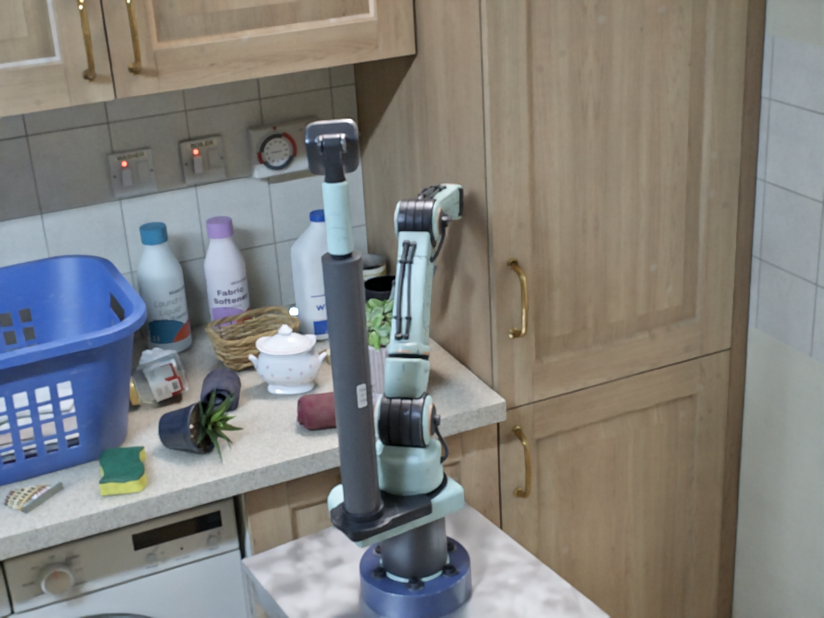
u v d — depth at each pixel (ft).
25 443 6.275
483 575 6.120
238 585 6.833
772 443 7.652
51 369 6.134
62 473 6.430
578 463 7.418
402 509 5.567
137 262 7.838
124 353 6.368
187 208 7.853
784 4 6.718
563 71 6.443
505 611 5.842
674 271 7.217
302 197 8.158
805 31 6.612
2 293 7.098
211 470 6.362
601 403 7.327
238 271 7.760
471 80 6.437
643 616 8.112
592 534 7.667
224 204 7.948
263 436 6.667
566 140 6.596
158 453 6.565
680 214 7.090
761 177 7.207
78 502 6.150
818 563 7.482
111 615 6.593
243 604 6.891
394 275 7.954
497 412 6.880
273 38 6.614
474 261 6.885
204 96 7.650
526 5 6.223
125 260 7.800
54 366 6.133
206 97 7.657
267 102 7.833
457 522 6.575
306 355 7.014
